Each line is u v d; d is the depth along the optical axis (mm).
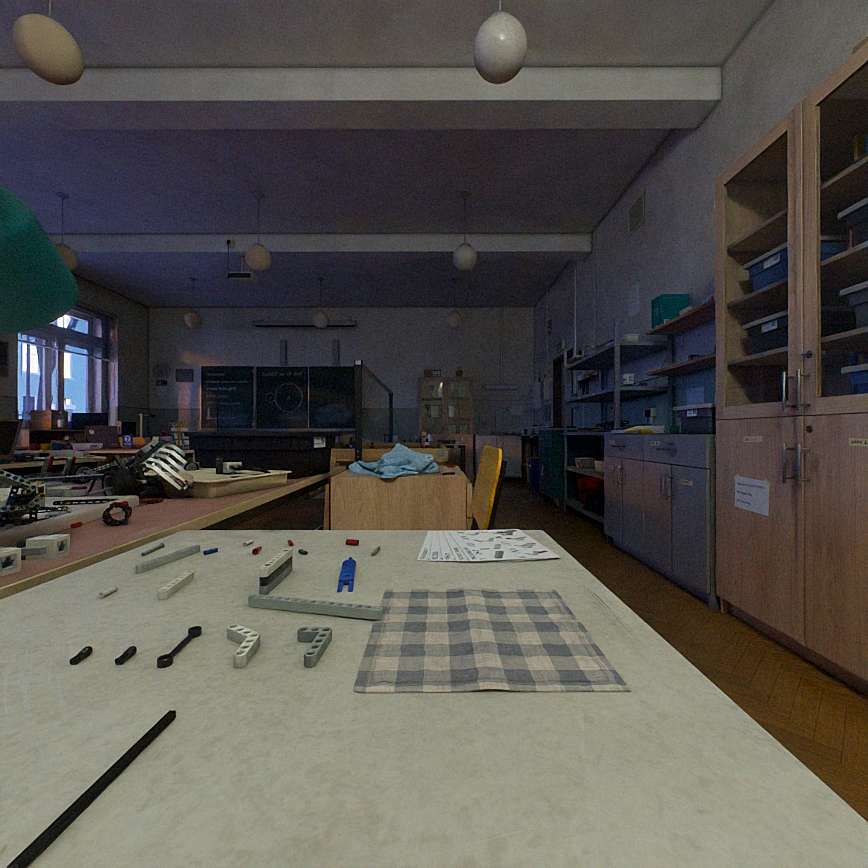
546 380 7269
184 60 2840
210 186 4286
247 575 441
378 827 159
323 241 5292
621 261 4448
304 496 6008
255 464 1403
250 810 166
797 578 1629
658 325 3291
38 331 6251
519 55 1969
